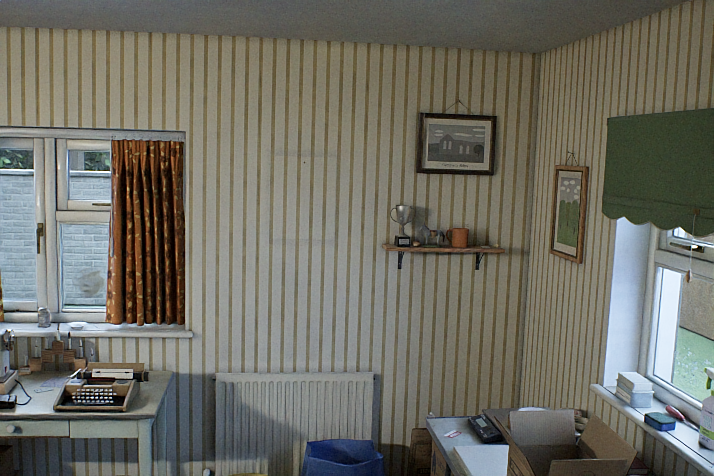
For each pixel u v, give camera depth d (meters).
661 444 2.356
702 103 2.163
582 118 3.015
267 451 3.525
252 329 3.478
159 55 3.255
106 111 3.255
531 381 3.545
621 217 2.554
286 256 3.454
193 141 3.326
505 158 3.538
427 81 3.436
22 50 3.171
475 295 3.608
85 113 3.244
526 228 3.599
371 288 3.531
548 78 3.391
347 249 3.490
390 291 3.546
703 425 2.203
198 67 3.286
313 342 3.527
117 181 3.326
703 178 2.068
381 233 3.502
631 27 2.603
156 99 3.279
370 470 3.232
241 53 3.303
